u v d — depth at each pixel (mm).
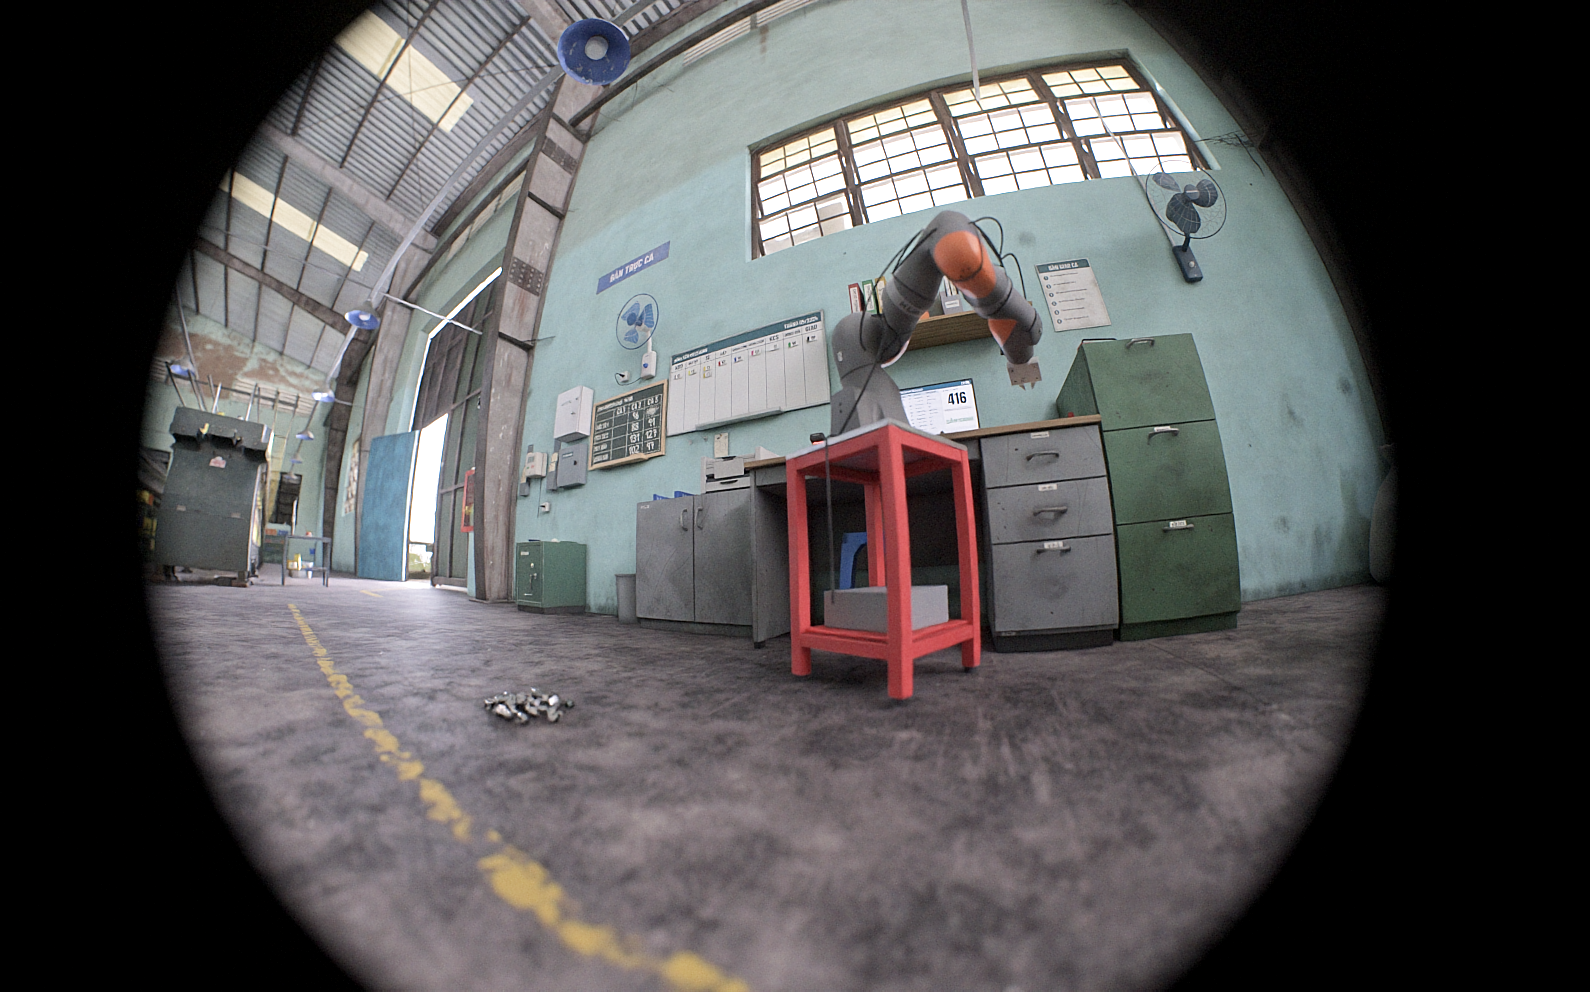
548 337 3775
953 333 1941
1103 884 228
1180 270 1464
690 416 2758
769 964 215
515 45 4182
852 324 1165
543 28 3659
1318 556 1032
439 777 438
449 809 370
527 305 3946
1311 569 1046
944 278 1864
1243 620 949
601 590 2968
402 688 779
